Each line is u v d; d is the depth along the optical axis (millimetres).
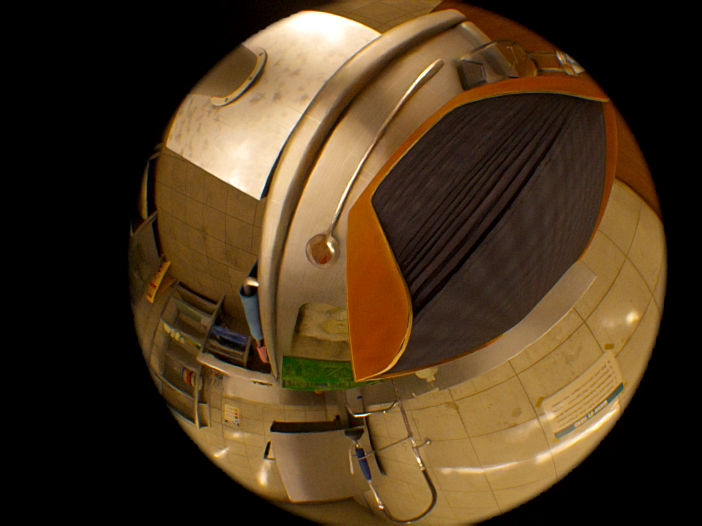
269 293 180
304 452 274
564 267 92
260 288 169
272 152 135
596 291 178
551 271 75
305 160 99
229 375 684
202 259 644
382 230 71
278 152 140
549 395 182
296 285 214
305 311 367
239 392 667
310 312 377
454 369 485
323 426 744
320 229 169
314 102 65
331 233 178
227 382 624
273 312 224
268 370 1195
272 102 79
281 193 108
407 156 99
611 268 134
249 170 133
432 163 67
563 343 230
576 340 195
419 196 63
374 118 103
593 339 142
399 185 85
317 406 1253
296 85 76
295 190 116
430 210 51
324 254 178
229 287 966
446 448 307
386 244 60
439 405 464
